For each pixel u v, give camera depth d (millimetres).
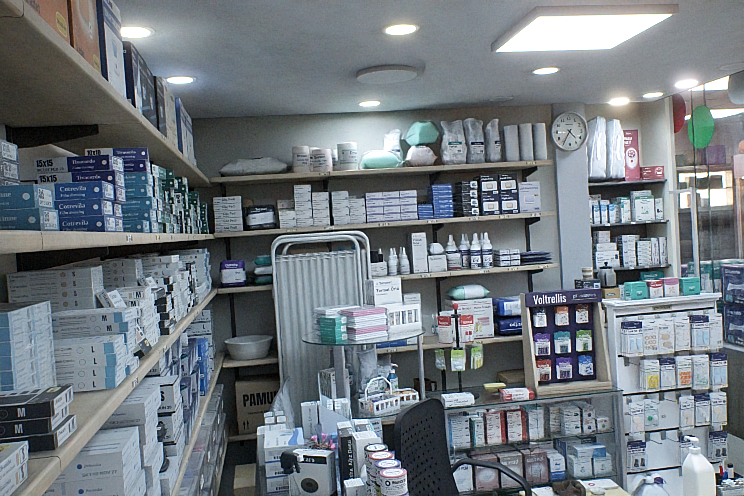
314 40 2761
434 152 4592
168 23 2425
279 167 4131
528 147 4353
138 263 2317
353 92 3860
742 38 3192
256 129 4411
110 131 1976
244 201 4297
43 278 1679
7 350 1144
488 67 3452
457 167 4267
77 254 1846
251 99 3869
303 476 2501
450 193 4293
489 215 4310
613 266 5103
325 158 4164
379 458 1976
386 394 3646
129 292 1844
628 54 3367
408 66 3299
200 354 3171
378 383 3711
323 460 2468
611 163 5021
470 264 4542
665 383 3930
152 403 1808
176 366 2556
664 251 5161
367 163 4210
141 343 1770
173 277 2529
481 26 2717
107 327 1550
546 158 4395
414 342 4283
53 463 955
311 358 4034
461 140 4316
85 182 1403
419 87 3840
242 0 2238
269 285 4110
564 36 2817
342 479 2493
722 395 3976
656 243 5153
